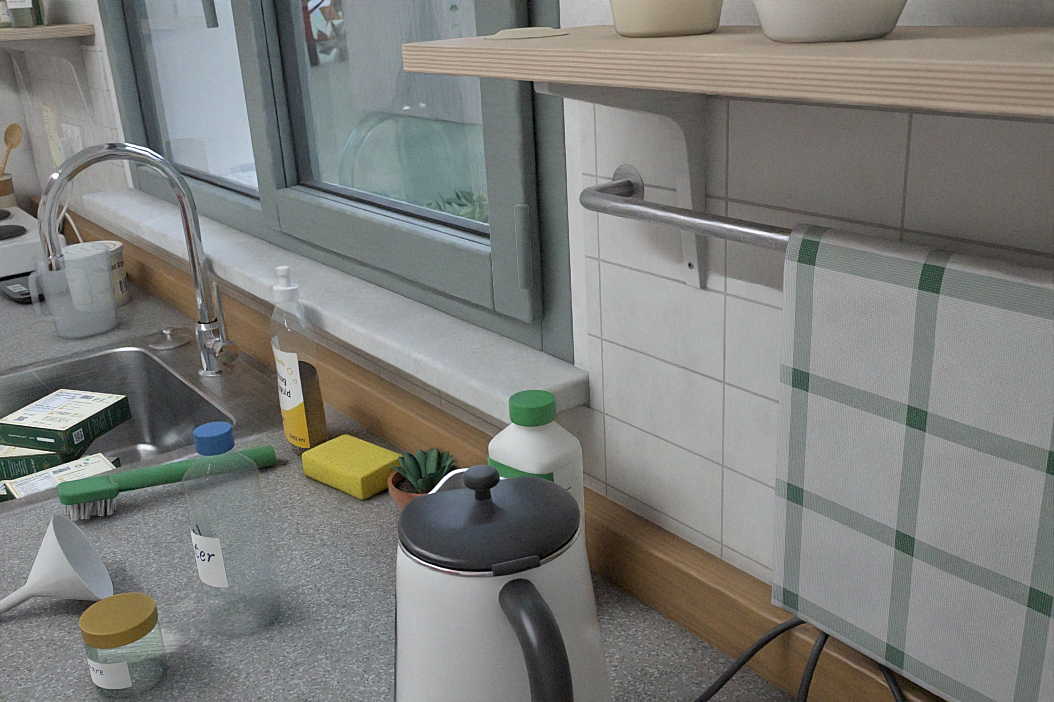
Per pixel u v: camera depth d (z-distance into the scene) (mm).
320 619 925
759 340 774
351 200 1307
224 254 1488
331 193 1353
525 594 583
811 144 690
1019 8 563
